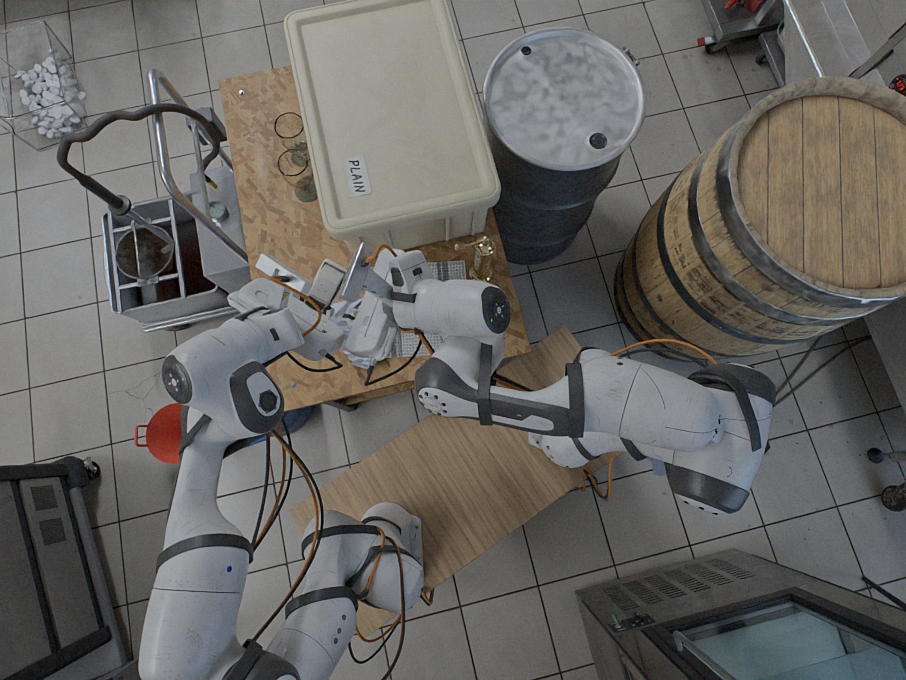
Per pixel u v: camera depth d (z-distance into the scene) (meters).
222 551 0.632
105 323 2.007
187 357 0.669
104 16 2.312
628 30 2.303
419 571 0.925
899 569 1.820
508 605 1.792
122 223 1.820
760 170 1.222
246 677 0.597
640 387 0.638
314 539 0.844
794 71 1.816
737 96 2.233
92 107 2.212
